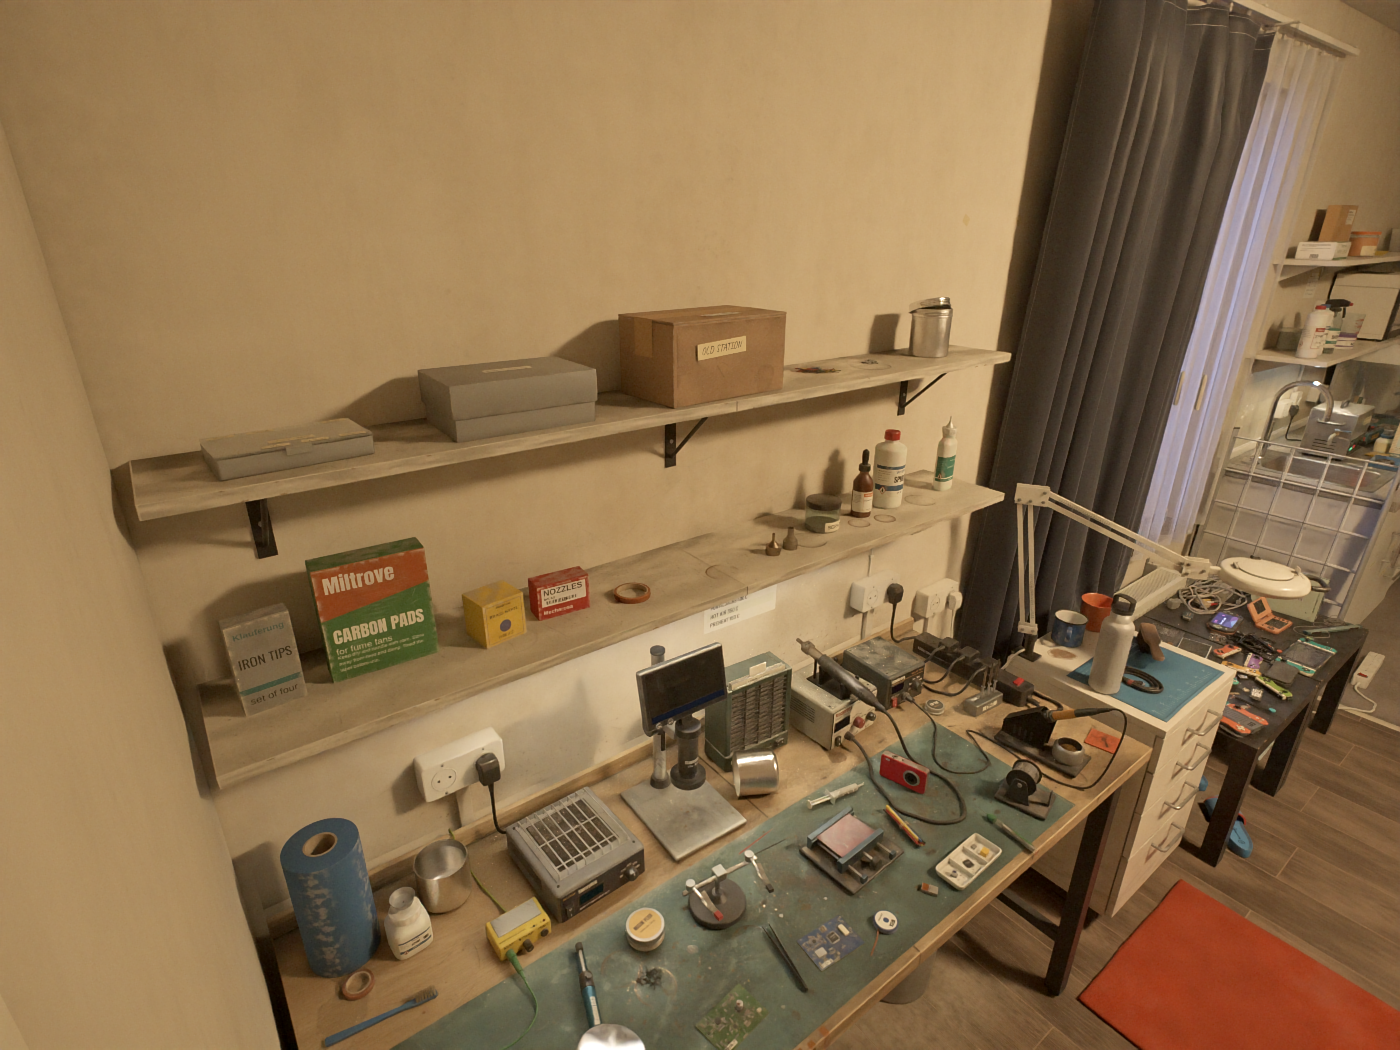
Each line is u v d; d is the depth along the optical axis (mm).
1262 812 2463
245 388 938
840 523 1552
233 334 913
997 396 2007
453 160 1004
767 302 1415
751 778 1408
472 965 1118
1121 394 2288
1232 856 2291
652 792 1440
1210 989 1886
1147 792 1833
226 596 998
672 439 1372
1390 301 3285
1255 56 2128
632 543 1394
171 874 451
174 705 849
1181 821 2154
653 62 1133
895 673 1678
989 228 1761
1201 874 2227
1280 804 2497
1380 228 3650
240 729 917
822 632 1849
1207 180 2078
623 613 1192
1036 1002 1860
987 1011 1839
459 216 1030
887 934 1163
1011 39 1606
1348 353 3058
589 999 1047
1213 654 2533
